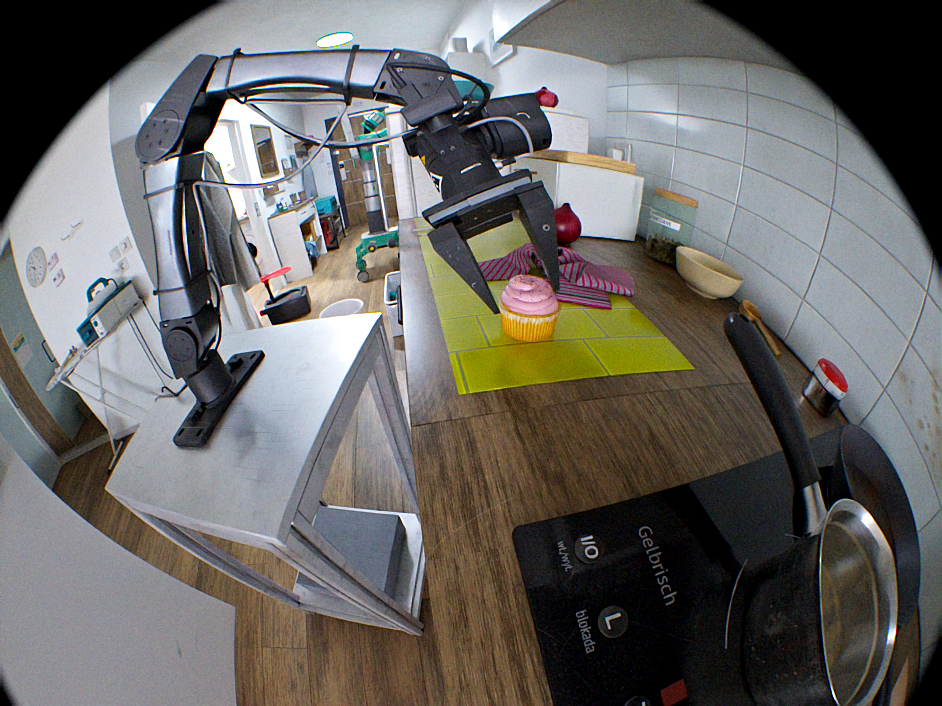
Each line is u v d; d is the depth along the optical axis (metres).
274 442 0.320
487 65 0.884
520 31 0.221
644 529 0.176
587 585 0.160
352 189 3.952
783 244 0.249
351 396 0.404
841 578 0.104
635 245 0.557
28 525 0.182
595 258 0.473
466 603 0.164
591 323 0.326
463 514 0.198
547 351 0.293
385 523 0.904
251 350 0.452
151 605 0.548
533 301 0.272
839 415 0.232
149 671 0.431
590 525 0.182
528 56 0.559
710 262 0.410
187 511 0.268
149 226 0.825
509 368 0.279
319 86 0.125
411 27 0.864
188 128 0.097
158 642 0.518
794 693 0.064
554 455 0.221
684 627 0.136
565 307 0.348
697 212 0.409
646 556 0.166
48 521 0.253
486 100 0.138
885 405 0.139
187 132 0.100
